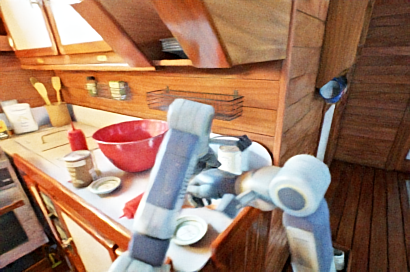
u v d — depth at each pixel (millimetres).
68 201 675
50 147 1096
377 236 1655
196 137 360
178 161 347
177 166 345
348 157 2742
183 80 843
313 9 686
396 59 2149
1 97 1294
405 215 1850
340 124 2600
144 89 998
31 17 908
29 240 1087
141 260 353
